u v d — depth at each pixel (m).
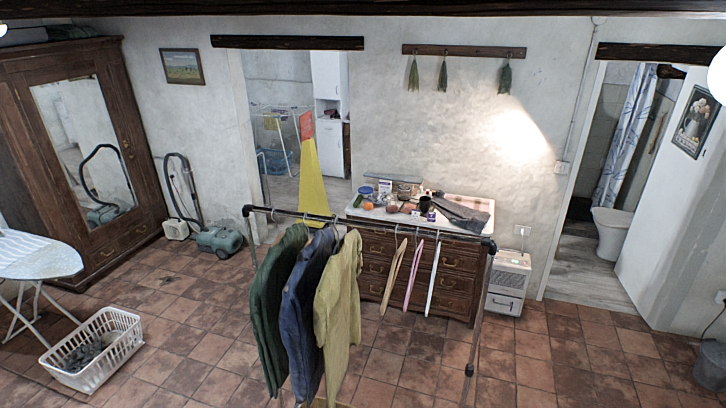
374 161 3.026
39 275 2.129
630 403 2.312
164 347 2.742
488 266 1.245
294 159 5.832
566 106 2.404
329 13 0.995
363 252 2.856
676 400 2.320
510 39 2.333
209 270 3.531
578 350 2.677
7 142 2.550
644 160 3.806
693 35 2.037
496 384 2.451
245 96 3.309
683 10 0.754
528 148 2.600
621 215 3.502
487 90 2.512
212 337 2.823
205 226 4.023
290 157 5.553
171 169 3.793
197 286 3.332
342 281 1.449
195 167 3.676
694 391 2.370
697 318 2.680
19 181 2.718
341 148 5.088
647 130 3.831
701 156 2.416
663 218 2.780
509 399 2.356
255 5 1.027
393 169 3.006
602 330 2.835
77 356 2.484
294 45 2.772
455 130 2.704
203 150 3.543
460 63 2.489
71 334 2.555
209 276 3.454
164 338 2.816
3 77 2.473
